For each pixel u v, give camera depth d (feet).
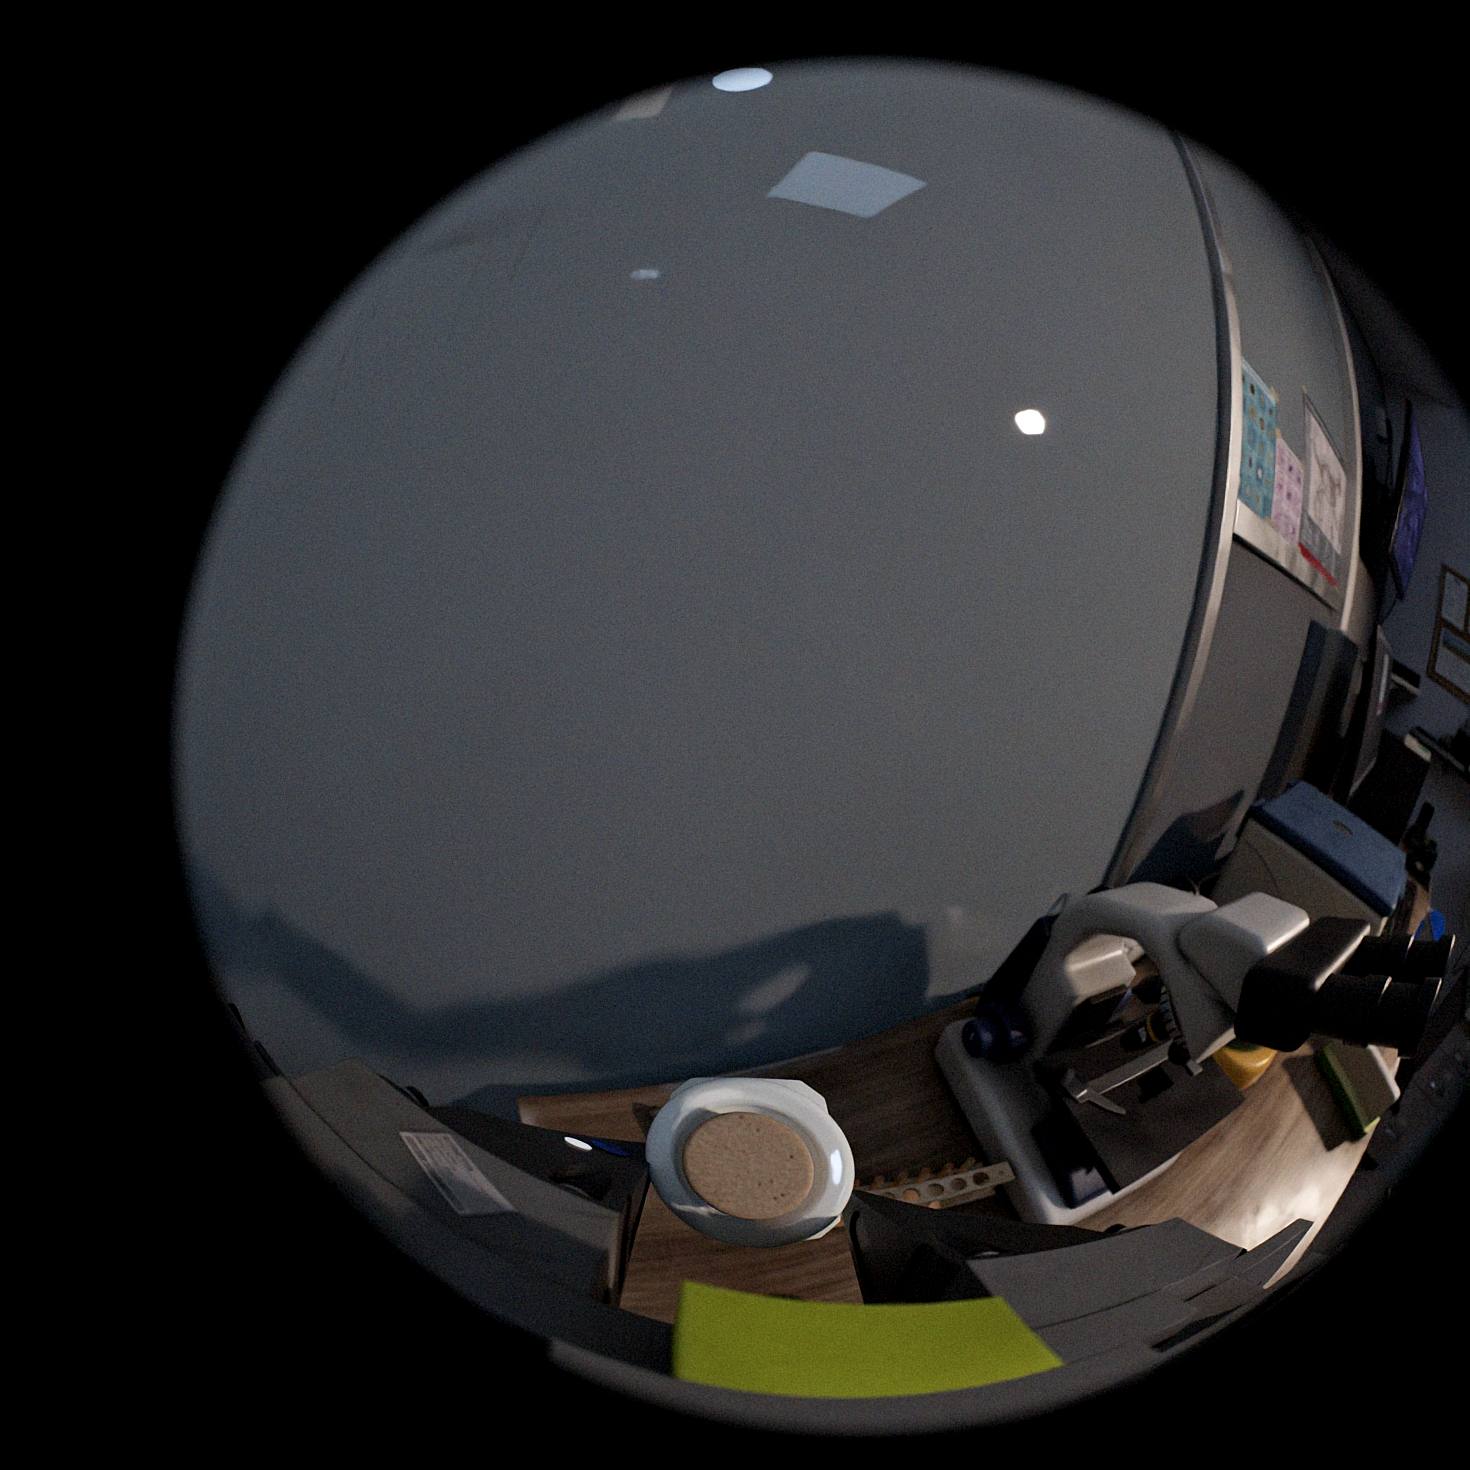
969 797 1.395
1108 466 1.139
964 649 1.180
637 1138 1.050
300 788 0.561
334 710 0.578
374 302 0.233
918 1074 1.429
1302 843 1.653
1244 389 1.254
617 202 0.405
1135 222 0.763
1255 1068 1.191
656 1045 1.293
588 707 0.859
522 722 0.806
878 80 0.289
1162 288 0.926
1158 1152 0.748
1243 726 2.194
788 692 1.032
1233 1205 0.783
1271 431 1.430
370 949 0.753
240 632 0.352
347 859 0.672
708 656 0.928
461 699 0.729
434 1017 0.904
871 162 0.518
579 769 0.895
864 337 0.765
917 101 0.377
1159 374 1.074
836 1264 0.798
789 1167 0.241
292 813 0.556
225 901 0.388
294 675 0.493
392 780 0.697
